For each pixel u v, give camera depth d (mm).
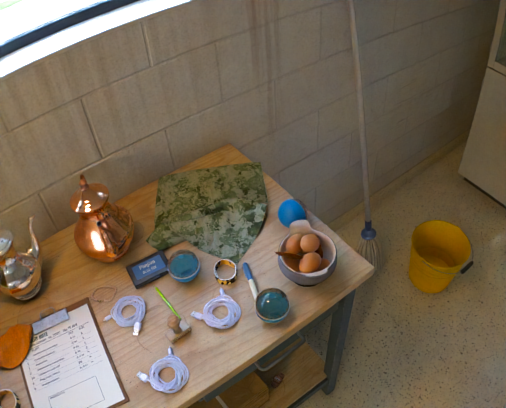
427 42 1847
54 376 911
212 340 972
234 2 1162
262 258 1124
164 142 1301
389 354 1801
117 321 1006
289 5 1282
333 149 1863
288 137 1639
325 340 1872
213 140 1419
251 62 1327
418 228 1969
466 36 2033
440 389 1666
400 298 1989
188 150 1377
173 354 947
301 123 1639
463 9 1879
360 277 1066
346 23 1475
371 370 1758
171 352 943
